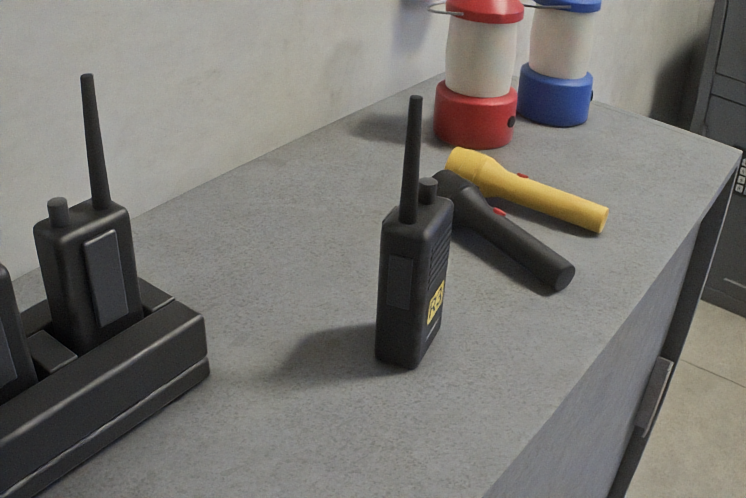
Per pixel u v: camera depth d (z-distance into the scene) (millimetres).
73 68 619
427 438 496
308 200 752
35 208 640
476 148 860
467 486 461
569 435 743
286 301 615
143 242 679
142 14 657
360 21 917
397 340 540
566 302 627
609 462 1092
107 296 463
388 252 505
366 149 852
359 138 876
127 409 473
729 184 927
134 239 683
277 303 612
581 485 953
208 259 660
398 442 492
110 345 469
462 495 455
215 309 602
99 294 457
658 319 945
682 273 982
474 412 517
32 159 619
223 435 490
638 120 967
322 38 872
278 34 811
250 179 785
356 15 906
